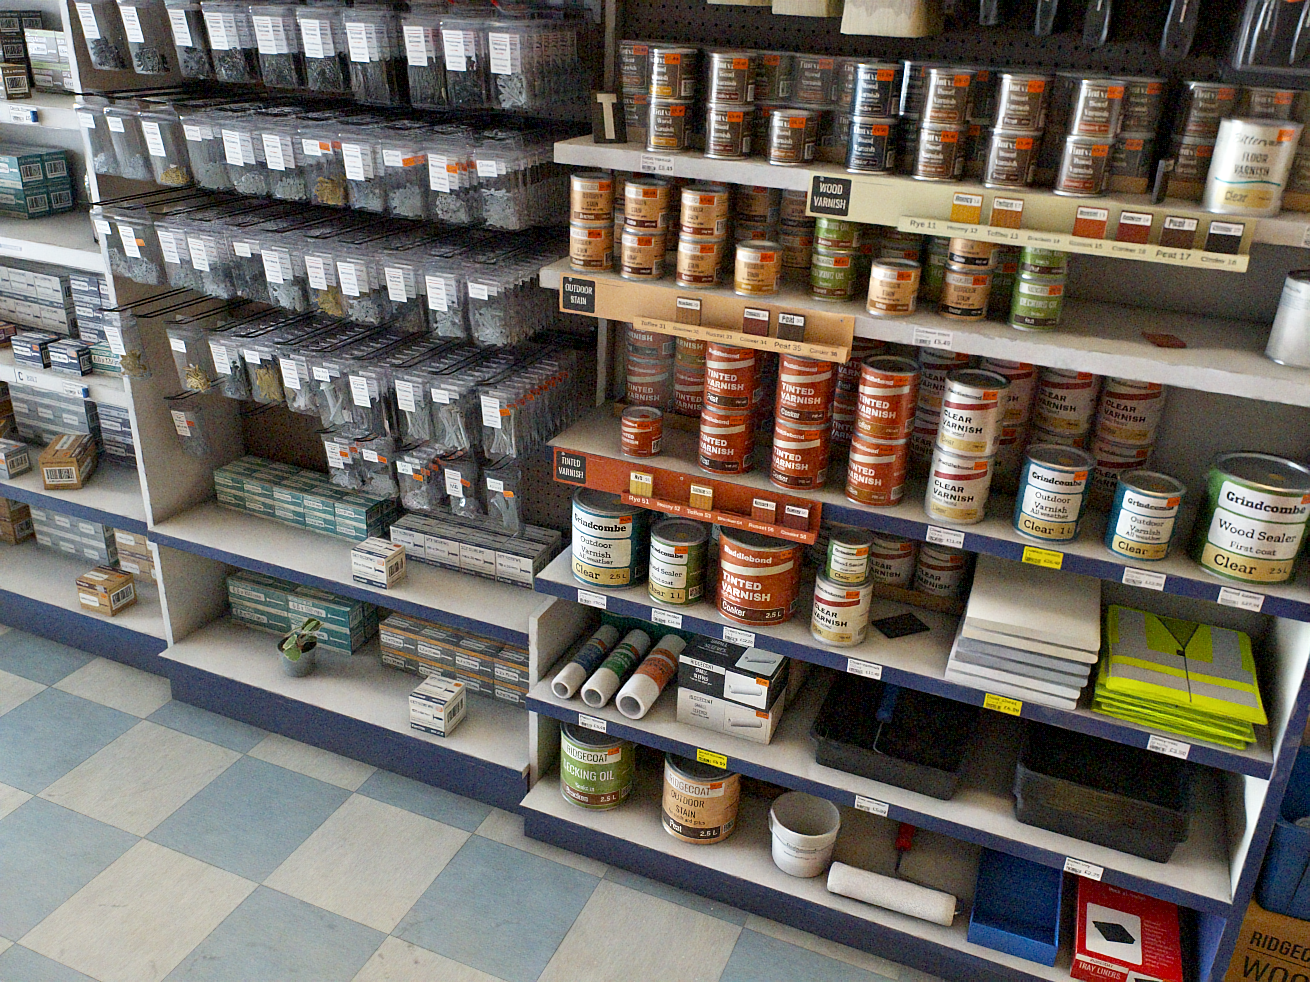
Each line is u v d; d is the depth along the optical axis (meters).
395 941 2.056
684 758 2.182
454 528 2.418
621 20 1.972
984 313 1.697
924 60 1.732
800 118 1.685
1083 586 1.896
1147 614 1.943
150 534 2.505
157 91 2.289
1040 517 1.744
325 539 2.502
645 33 1.977
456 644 2.505
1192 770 1.880
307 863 2.224
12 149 2.545
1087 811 1.837
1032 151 1.588
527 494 2.469
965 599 2.046
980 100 1.661
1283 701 1.724
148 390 2.428
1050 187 1.641
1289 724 1.659
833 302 1.760
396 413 2.118
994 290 1.755
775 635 1.959
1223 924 1.797
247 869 2.202
